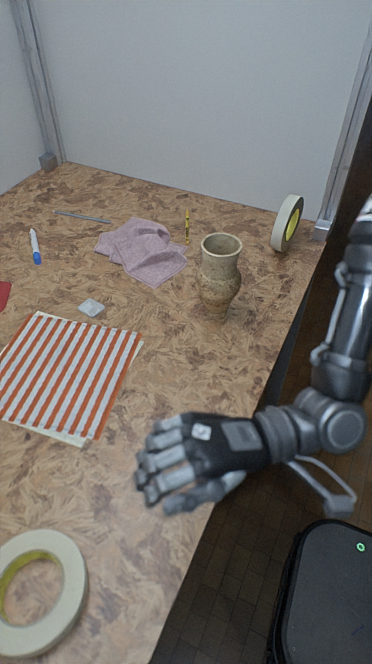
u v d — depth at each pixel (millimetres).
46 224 1108
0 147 1155
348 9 816
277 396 1589
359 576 1061
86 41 1072
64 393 745
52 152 1314
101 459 664
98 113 1190
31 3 1061
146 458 439
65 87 1182
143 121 1147
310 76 913
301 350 1884
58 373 775
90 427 700
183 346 824
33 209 1156
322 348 493
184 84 1036
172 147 1161
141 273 972
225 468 434
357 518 1395
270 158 1064
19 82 1147
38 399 736
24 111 1191
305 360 1845
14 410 721
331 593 1035
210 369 786
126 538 586
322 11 834
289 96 955
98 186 1245
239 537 1351
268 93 969
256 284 952
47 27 1093
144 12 971
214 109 1044
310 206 1102
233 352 815
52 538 559
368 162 3119
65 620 499
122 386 759
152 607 532
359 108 885
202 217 1137
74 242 1055
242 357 807
